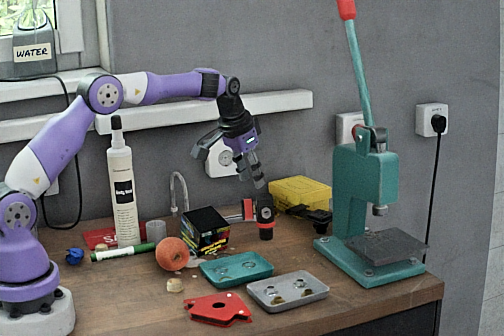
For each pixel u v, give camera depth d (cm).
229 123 118.8
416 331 108.8
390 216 170.0
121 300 105.8
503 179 191.8
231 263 117.8
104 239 132.1
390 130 162.9
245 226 137.1
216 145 141.1
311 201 139.4
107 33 135.9
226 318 96.0
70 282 112.9
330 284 108.5
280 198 144.8
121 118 130.5
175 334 94.5
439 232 178.5
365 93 108.8
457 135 172.1
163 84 101.3
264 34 143.4
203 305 100.3
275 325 96.0
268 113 148.8
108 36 136.3
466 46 165.9
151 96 99.6
